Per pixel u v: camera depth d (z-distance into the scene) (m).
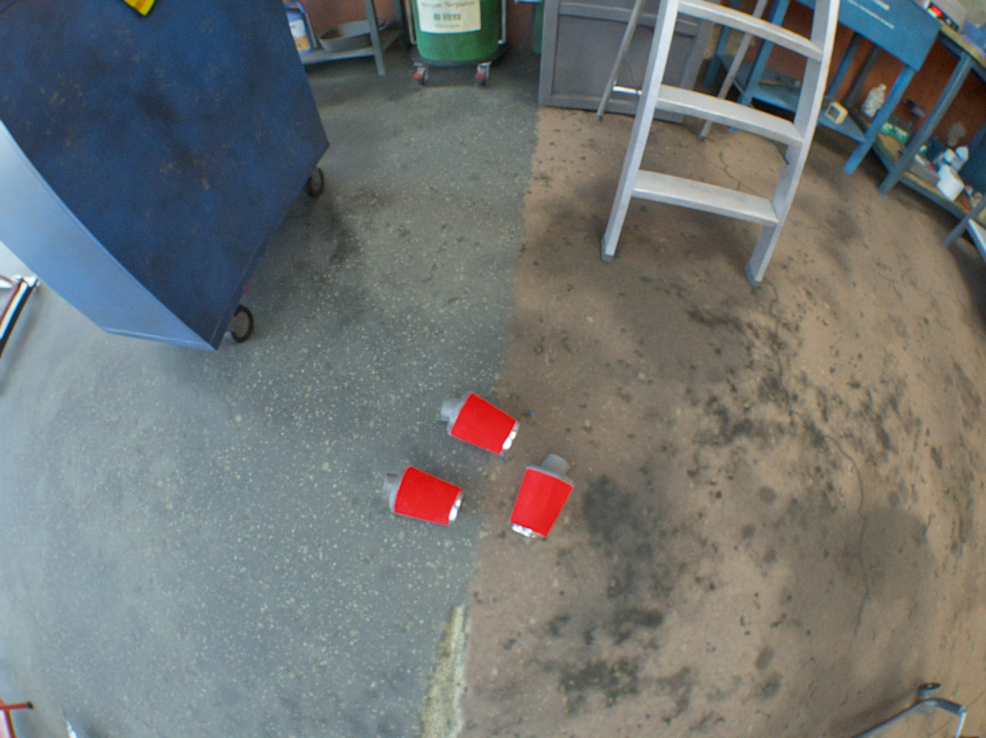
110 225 0.386
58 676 0.396
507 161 1.108
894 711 0.355
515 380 0.791
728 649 0.533
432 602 0.605
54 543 0.580
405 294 0.890
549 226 0.979
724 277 0.906
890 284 0.914
